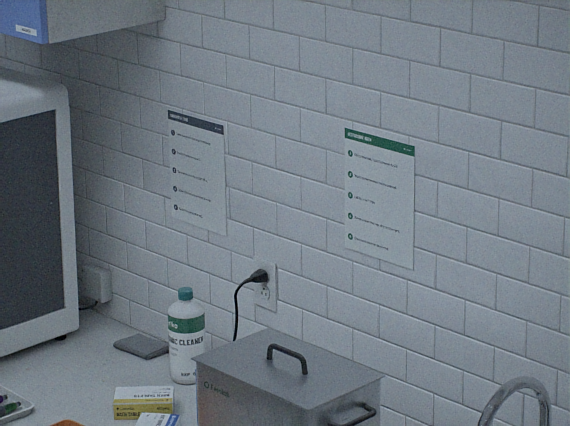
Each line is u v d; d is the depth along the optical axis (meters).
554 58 2.908
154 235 3.896
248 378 3.162
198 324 3.688
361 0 3.216
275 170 3.524
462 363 3.258
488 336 3.189
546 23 2.902
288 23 3.382
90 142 3.995
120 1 3.563
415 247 3.276
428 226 3.234
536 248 3.048
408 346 3.359
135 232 3.949
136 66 3.787
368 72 3.250
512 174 3.044
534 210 3.027
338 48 3.295
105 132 3.938
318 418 3.060
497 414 3.223
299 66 3.392
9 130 3.682
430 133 3.169
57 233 3.856
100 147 3.968
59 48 3.991
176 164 3.764
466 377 3.260
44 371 3.812
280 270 3.594
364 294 3.416
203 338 3.714
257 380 3.153
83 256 4.135
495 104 3.033
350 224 3.391
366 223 3.356
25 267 3.815
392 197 3.283
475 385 3.247
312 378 3.158
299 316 3.585
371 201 3.329
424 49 3.127
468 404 3.274
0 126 3.662
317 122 3.392
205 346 3.733
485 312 3.179
